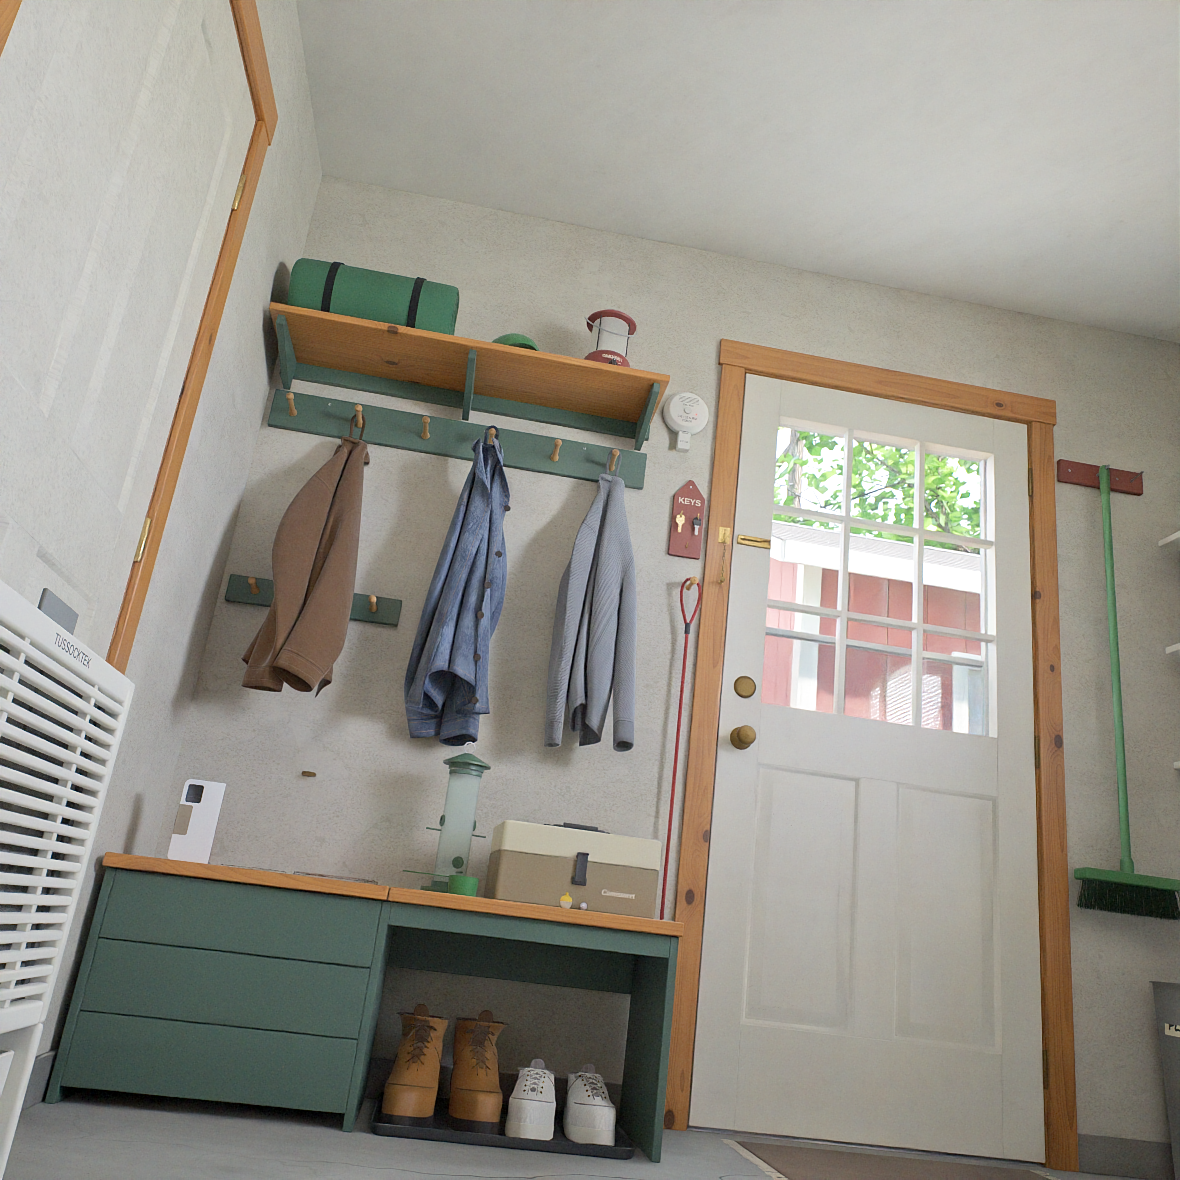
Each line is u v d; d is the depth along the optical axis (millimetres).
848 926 2595
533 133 2770
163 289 1884
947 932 2622
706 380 3008
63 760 795
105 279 1616
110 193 1604
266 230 2510
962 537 2985
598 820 2571
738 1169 2025
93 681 821
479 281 2994
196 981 1967
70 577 1668
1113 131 2541
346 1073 1958
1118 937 2682
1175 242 2884
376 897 2044
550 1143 1965
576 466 2839
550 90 2622
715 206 2958
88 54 1448
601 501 2735
